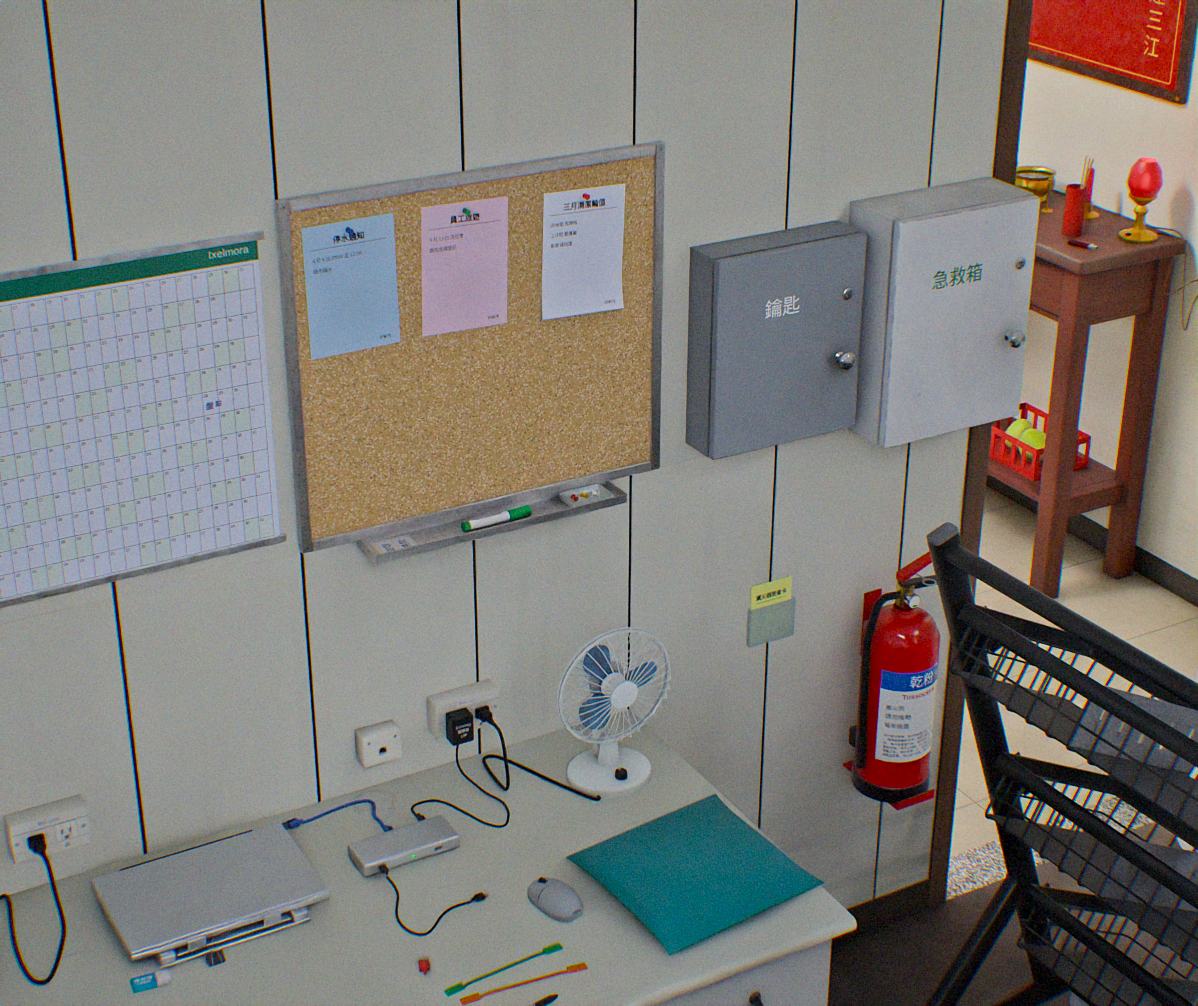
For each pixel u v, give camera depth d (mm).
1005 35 3408
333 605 3172
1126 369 5482
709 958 2931
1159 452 5435
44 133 2652
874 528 3707
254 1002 2843
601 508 3270
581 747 3452
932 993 3639
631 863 3034
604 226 3135
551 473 3271
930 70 3356
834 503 3632
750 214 3285
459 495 3197
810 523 3621
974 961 3628
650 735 3487
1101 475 5506
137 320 2817
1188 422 5312
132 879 3048
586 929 2993
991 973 4022
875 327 3390
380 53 2847
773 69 3196
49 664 2960
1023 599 3020
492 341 3115
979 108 3442
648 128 3121
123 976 2895
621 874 3023
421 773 3379
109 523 2918
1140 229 5133
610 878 3028
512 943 2963
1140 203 5097
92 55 2643
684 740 3674
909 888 4156
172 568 3001
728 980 2967
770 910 3035
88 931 2990
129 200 2746
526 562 3332
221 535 3019
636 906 2974
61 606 2933
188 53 2707
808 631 3725
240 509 3018
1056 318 5162
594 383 3244
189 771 3157
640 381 3289
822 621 3733
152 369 2858
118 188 2731
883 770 3764
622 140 3106
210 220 2816
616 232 3151
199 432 2934
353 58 2830
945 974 3635
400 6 2835
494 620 3345
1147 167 5046
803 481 3573
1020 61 3438
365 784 3343
